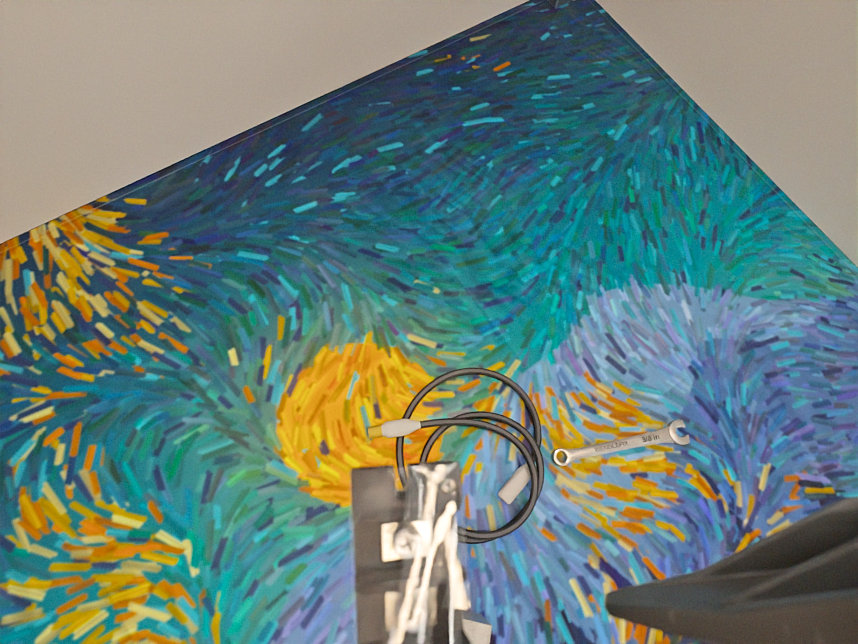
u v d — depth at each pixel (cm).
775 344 56.6
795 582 12.8
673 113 65.7
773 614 11.2
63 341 48.6
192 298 51.2
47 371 47.5
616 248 58.3
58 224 52.2
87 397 47.2
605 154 62.4
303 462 47.4
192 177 55.5
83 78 42.3
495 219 57.9
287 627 43.1
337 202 56.4
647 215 60.2
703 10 59.8
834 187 58.4
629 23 68.4
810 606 10.6
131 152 51.2
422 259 55.3
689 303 57.1
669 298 57.0
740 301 57.9
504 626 44.8
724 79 62.0
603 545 47.9
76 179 50.0
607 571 47.2
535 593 45.9
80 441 45.9
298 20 50.1
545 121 63.1
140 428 46.8
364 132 59.7
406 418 49.0
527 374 52.4
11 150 43.7
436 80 63.3
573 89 65.2
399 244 55.6
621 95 65.7
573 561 47.1
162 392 48.0
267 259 53.4
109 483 45.1
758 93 59.7
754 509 50.5
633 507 49.3
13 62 38.3
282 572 44.3
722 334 56.3
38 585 42.1
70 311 49.5
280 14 48.4
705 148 64.4
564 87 65.2
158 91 47.4
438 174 59.0
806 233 61.9
